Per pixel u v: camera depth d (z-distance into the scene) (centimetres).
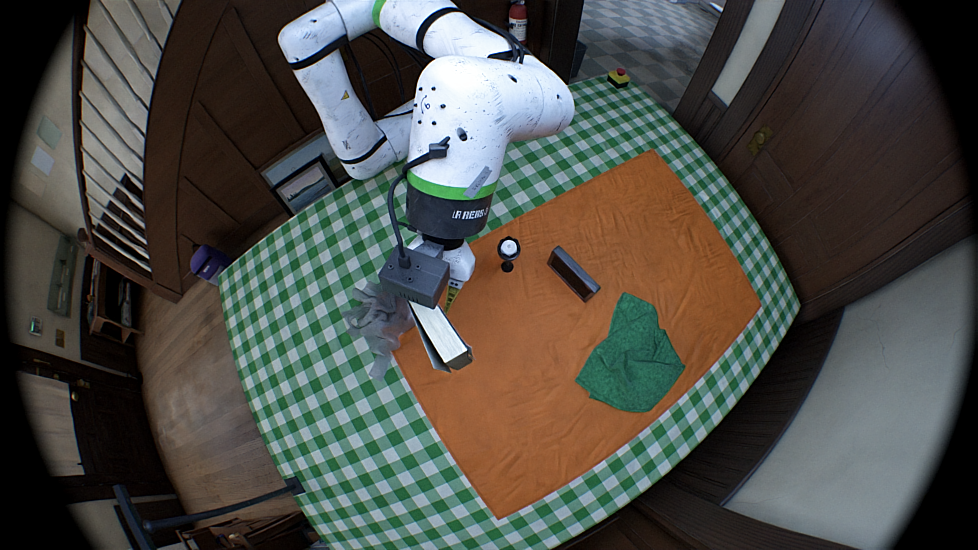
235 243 167.1
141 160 67.5
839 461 19.0
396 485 68.5
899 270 24.6
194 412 129.3
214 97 83.9
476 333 82.3
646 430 72.2
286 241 92.2
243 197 145.4
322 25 38.4
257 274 88.5
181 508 87.6
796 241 82.1
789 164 71.7
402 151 79.2
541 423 74.3
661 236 90.7
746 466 51.3
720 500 46.6
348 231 92.7
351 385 77.7
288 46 37.9
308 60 42.6
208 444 122.5
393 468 70.2
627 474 68.2
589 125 105.4
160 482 83.7
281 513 112.8
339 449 71.4
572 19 145.7
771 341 77.7
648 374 72.3
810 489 21.9
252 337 81.4
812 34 28.0
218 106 89.6
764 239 90.4
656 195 95.6
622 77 109.0
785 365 77.0
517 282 86.6
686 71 226.4
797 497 23.9
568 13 140.2
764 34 48.4
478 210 34.7
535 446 72.3
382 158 77.1
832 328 59.4
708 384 75.2
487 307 84.5
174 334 147.7
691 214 93.3
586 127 105.0
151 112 56.0
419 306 38.8
